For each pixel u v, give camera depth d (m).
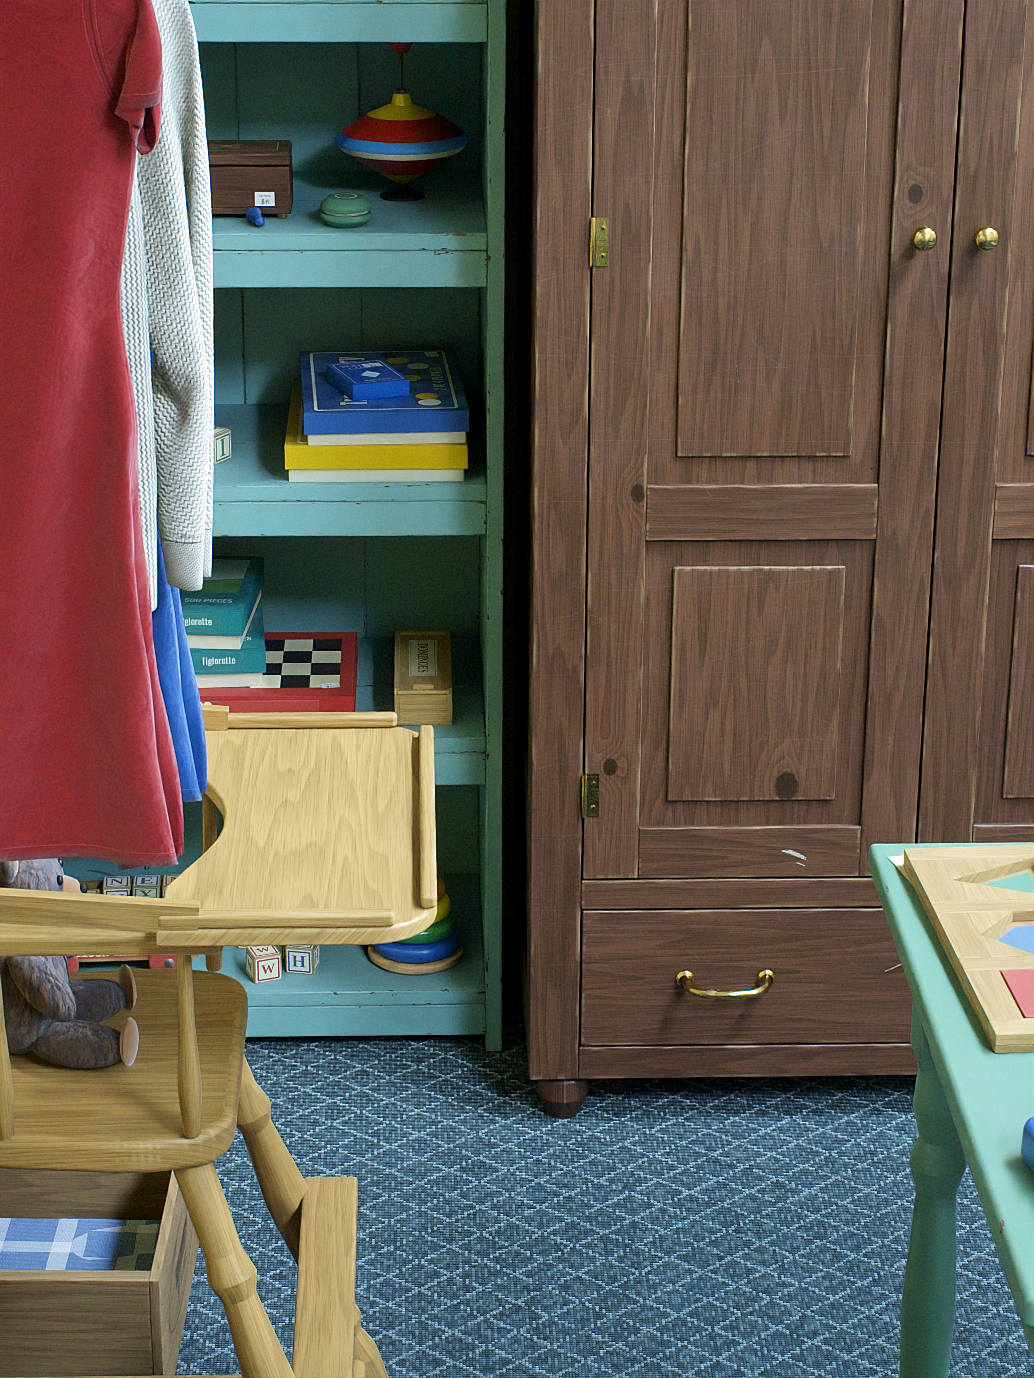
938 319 3.079
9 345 1.772
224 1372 2.952
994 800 3.284
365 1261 3.141
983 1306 3.069
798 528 3.156
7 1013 2.336
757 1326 3.033
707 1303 3.071
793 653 3.209
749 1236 3.191
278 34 3.131
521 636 3.669
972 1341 3.010
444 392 3.364
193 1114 2.260
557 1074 3.380
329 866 2.254
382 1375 2.723
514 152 3.539
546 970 3.333
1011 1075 1.989
